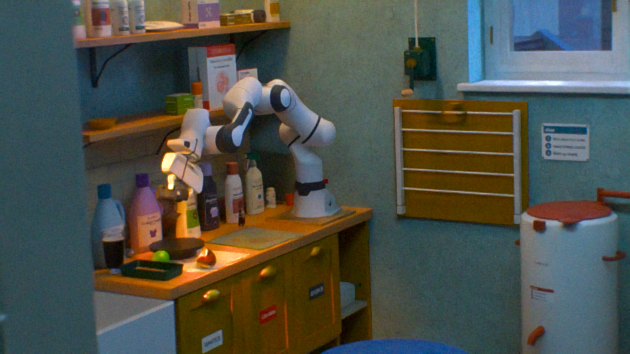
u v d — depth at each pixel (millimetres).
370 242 4688
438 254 4525
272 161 4890
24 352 1123
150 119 4060
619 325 4166
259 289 3986
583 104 4105
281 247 4071
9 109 1089
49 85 1126
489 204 4350
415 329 4638
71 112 1151
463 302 4499
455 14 4319
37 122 1117
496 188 4324
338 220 4442
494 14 4388
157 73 4386
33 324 1129
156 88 4386
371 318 4739
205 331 3724
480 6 4390
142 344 3403
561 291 3812
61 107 1140
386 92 4534
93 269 3822
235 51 4822
